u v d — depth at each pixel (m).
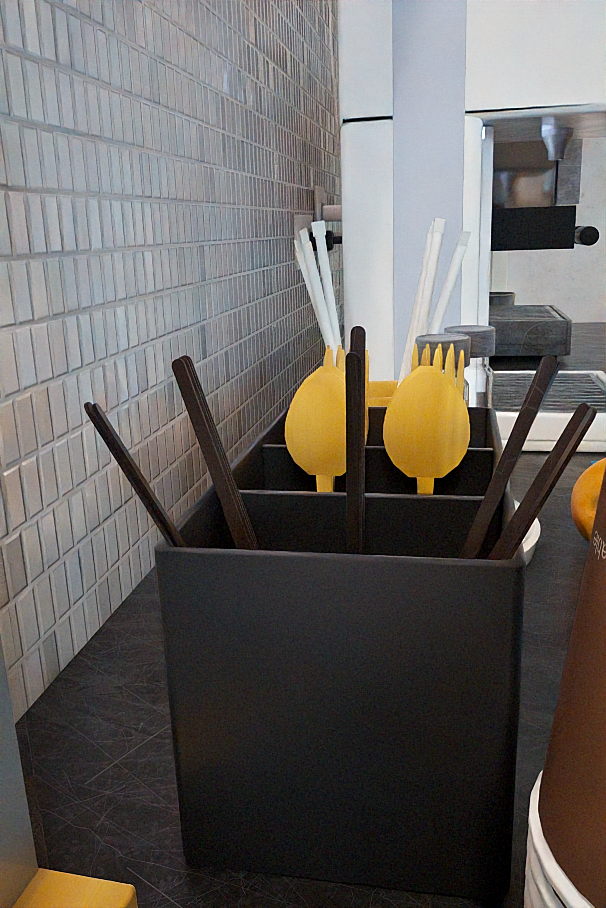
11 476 0.378
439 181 0.742
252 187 0.814
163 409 0.575
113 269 0.487
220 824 0.283
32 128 0.391
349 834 0.274
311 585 0.250
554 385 0.928
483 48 0.705
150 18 0.537
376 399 0.559
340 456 0.368
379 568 0.244
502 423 0.796
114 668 0.429
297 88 1.031
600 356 1.337
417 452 0.359
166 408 0.581
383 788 0.266
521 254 2.783
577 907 0.148
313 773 0.270
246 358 0.803
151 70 0.540
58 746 0.364
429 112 0.727
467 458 0.372
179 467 0.611
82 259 0.446
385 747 0.261
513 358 1.348
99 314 0.469
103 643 0.455
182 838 0.291
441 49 0.710
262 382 0.872
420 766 0.261
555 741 0.162
